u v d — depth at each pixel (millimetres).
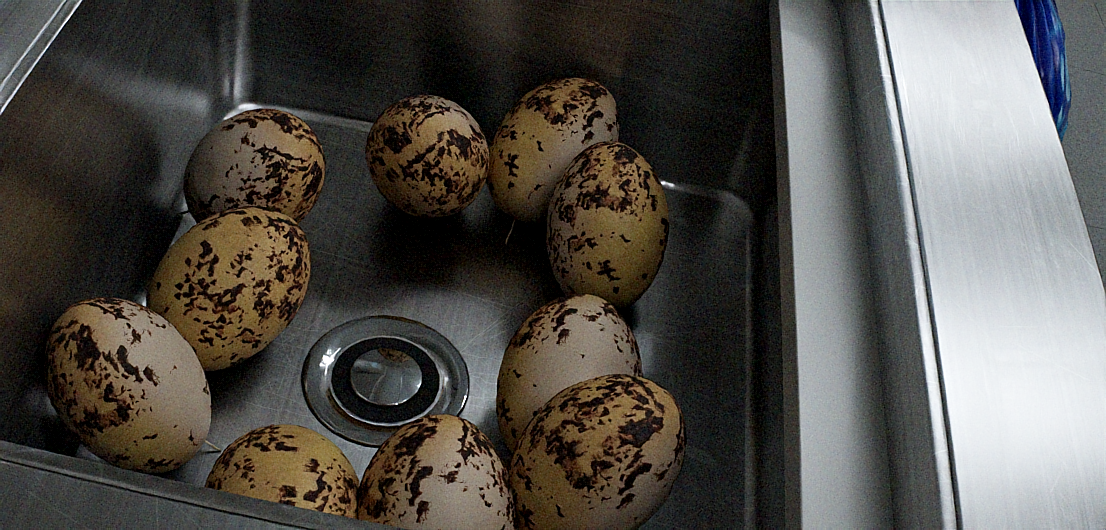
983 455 373
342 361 591
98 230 531
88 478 315
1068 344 416
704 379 622
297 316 606
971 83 526
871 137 512
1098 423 391
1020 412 389
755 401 614
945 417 383
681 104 687
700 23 649
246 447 478
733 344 642
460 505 464
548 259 664
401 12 662
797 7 609
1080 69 2276
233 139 584
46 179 462
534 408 529
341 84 700
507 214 684
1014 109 517
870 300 465
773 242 657
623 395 471
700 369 626
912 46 538
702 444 592
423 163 603
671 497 567
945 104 510
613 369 538
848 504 394
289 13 669
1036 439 382
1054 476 371
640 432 463
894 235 455
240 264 539
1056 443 382
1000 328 416
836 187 510
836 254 480
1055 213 469
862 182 512
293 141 583
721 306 661
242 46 682
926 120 498
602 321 549
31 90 433
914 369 404
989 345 409
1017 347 411
